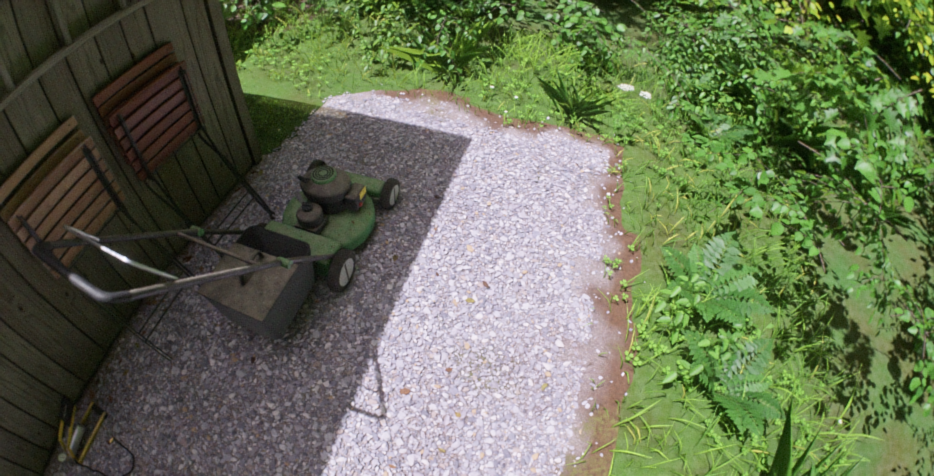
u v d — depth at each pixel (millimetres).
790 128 2667
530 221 2187
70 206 1135
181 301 1736
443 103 2827
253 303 1387
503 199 2269
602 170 2506
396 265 1950
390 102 2824
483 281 1918
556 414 1553
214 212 2098
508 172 2410
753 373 1525
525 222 2180
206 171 1930
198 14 1468
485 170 2422
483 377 1637
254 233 1643
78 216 1222
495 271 1978
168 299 1730
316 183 1776
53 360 1201
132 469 1226
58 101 977
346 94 2874
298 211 1766
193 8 1424
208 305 1741
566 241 2110
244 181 1917
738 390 1527
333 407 1522
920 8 1213
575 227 2176
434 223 2130
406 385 1597
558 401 1589
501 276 1953
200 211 1963
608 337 1779
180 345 1599
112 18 1003
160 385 1475
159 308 1698
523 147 2572
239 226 2037
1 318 920
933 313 876
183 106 1527
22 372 1019
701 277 1901
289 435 1427
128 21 1136
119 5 1027
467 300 1849
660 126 2838
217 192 2056
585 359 1710
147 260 1670
